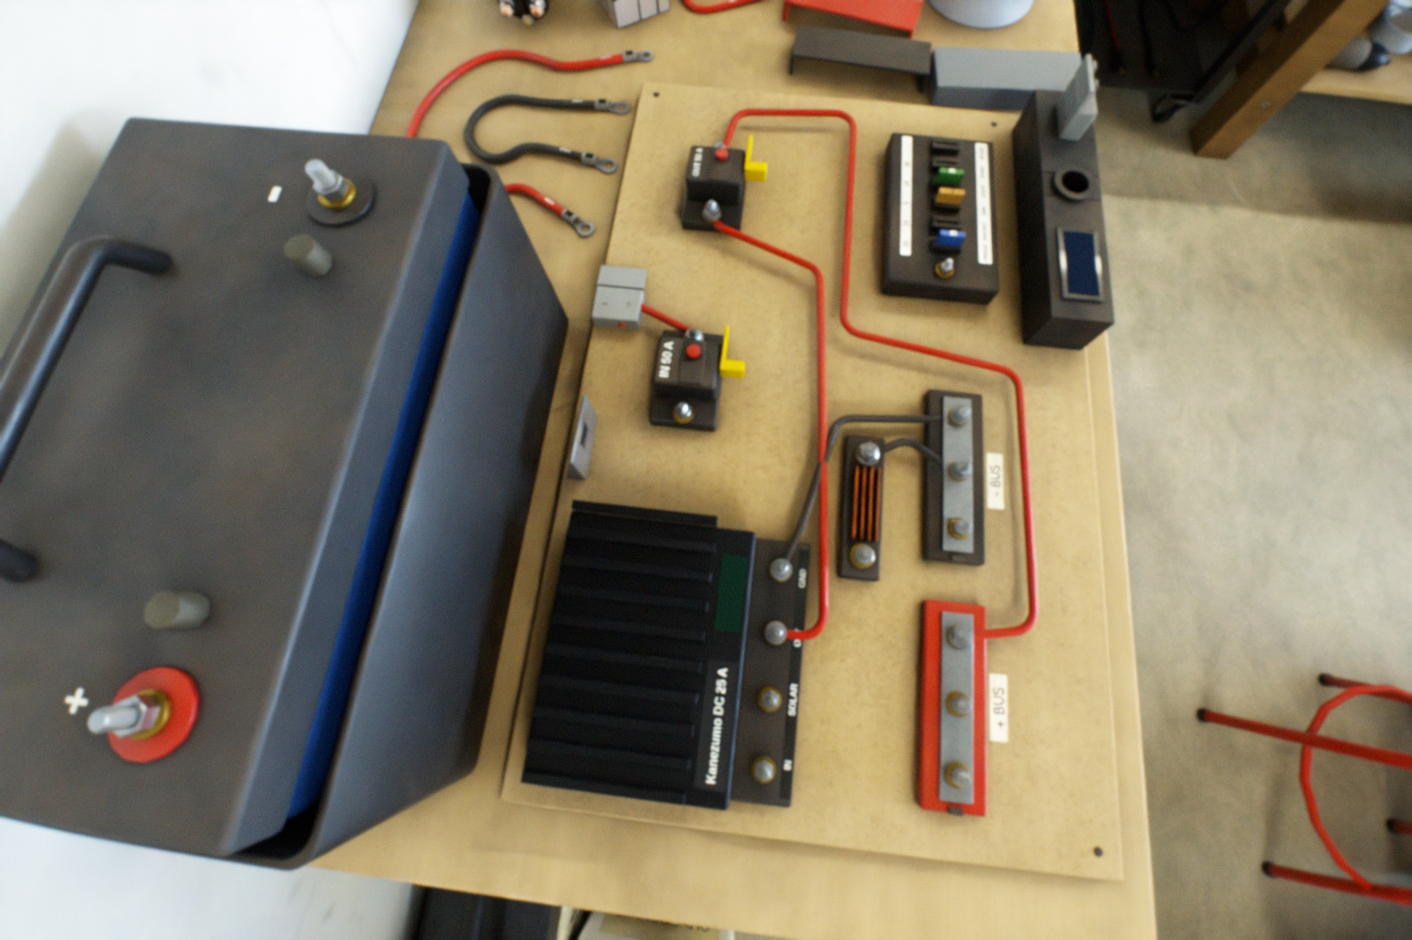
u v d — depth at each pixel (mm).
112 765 215
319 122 498
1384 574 1295
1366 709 1213
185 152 301
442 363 298
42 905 340
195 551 239
